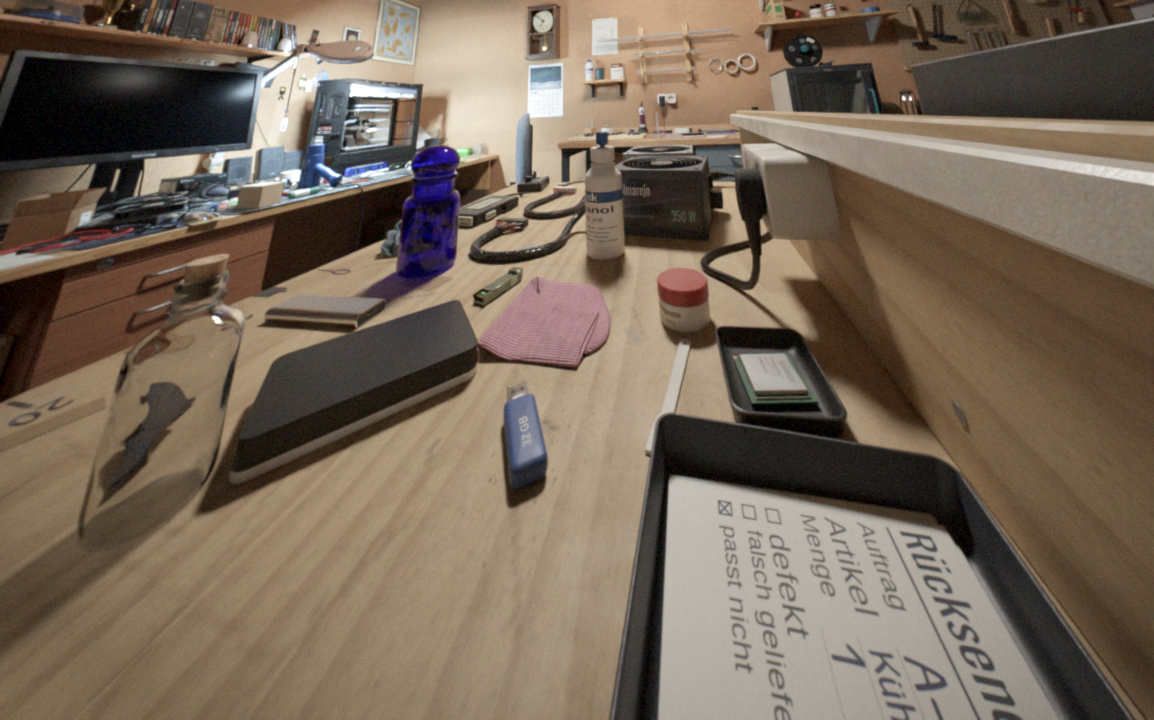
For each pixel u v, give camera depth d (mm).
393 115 2418
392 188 2663
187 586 127
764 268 354
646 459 166
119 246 889
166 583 128
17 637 116
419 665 106
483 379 221
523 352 240
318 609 119
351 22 2468
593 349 242
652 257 393
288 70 2049
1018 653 99
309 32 2185
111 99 1196
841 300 273
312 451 178
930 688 94
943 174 123
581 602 118
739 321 269
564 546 134
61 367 810
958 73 382
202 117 1398
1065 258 99
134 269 927
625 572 125
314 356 225
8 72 1027
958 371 148
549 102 2638
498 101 2740
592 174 420
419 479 161
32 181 1228
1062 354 103
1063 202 83
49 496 161
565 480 158
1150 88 224
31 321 813
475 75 2846
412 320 261
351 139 2057
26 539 145
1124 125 84
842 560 121
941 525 132
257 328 290
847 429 176
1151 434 83
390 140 2374
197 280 174
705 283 275
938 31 2159
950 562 119
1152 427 83
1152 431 83
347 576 128
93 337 855
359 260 425
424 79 2946
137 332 921
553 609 117
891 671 97
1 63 1194
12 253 842
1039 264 107
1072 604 107
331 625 116
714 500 141
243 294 1138
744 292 310
